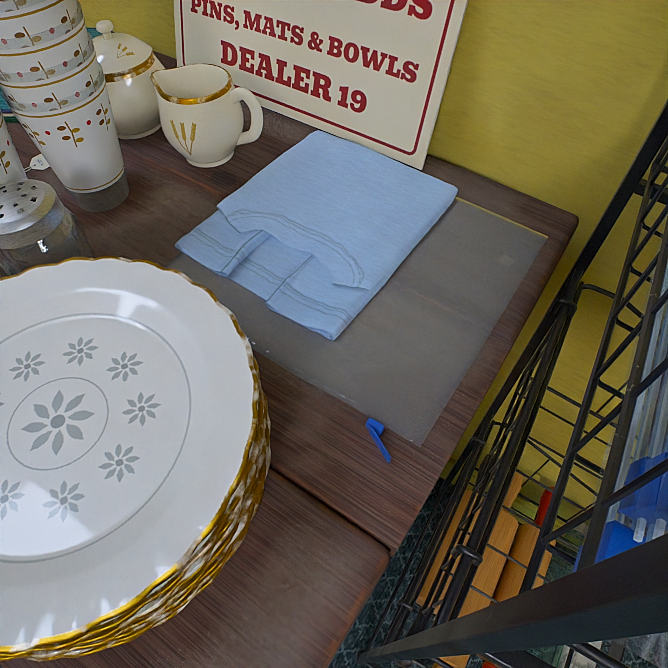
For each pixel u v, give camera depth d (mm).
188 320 299
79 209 463
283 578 283
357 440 333
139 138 530
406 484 316
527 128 461
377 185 469
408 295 405
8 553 229
